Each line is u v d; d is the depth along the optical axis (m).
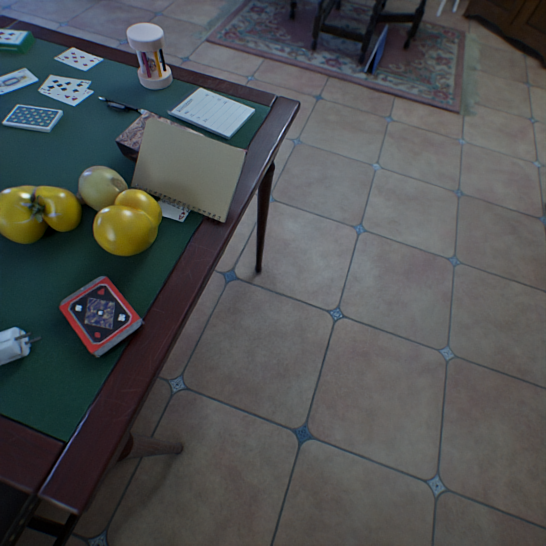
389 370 1.179
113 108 0.650
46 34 0.772
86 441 0.368
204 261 0.499
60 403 0.385
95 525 0.887
